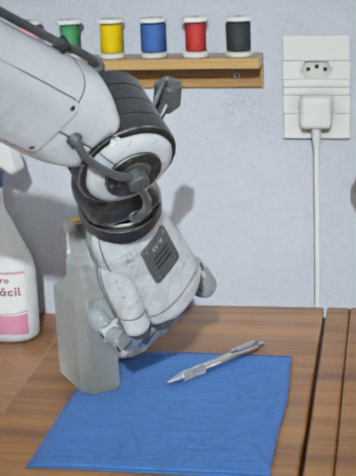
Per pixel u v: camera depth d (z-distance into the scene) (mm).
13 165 1369
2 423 1117
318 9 1374
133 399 1156
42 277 1521
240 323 1347
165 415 1119
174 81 991
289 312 1375
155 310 1022
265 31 1391
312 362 1232
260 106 1416
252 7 1385
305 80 1390
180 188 1460
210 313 1381
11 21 783
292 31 1386
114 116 845
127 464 1024
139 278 999
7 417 1129
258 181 1442
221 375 1204
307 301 1476
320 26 1379
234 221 1461
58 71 800
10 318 1411
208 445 1056
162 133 876
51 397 1171
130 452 1046
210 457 1032
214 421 1103
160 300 1019
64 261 1510
